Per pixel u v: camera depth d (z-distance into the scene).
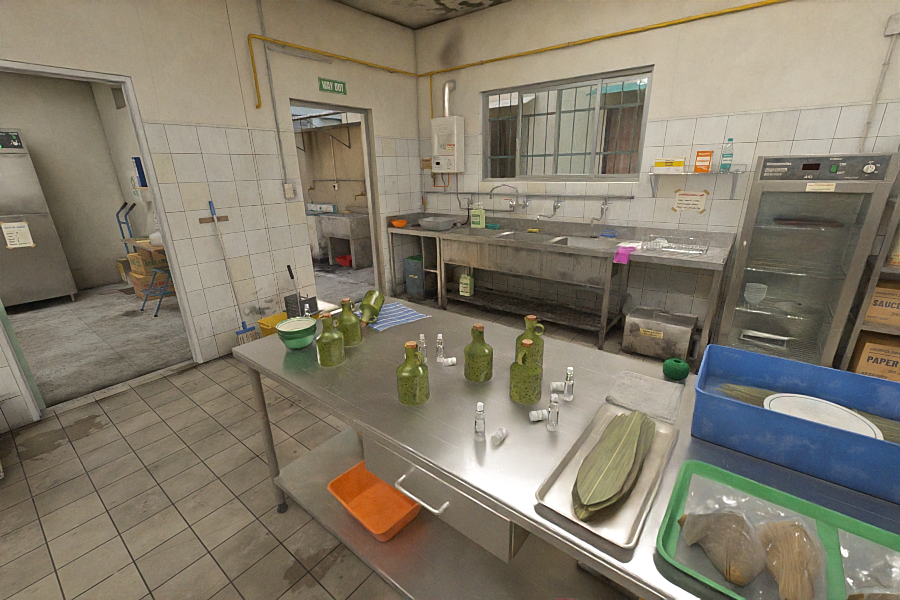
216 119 2.917
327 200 6.744
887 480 0.757
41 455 2.148
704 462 0.849
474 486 0.829
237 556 1.561
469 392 1.172
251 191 3.212
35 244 4.350
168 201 2.777
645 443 0.911
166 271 4.237
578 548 0.700
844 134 2.494
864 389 0.968
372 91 3.960
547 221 3.827
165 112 2.670
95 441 2.252
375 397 1.156
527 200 3.856
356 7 3.617
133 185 4.595
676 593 0.612
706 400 0.910
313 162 6.699
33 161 4.721
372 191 4.297
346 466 1.748
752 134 2.767
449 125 4.096
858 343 2.502
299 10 3.245
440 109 4.309
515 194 3.990
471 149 4.204
